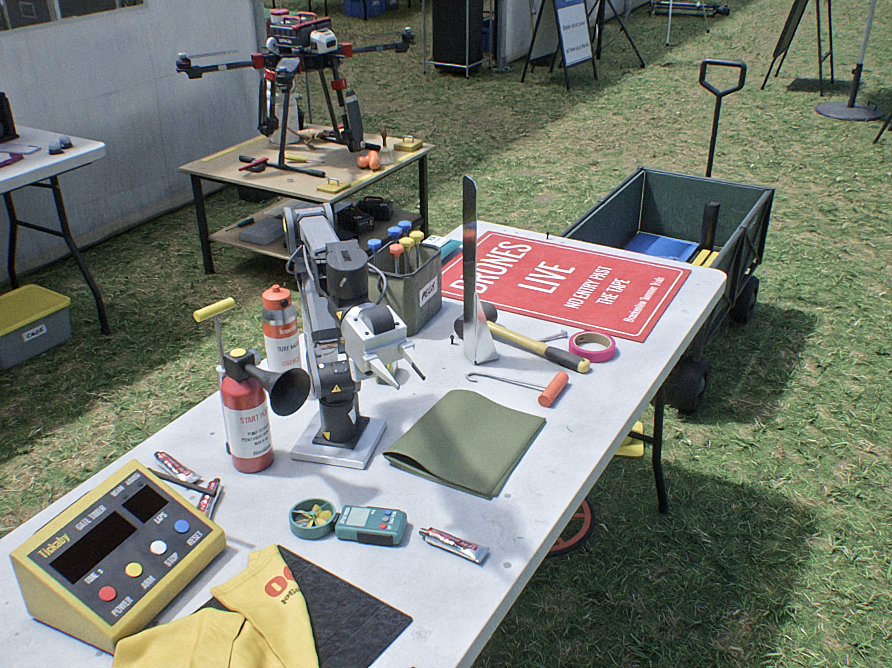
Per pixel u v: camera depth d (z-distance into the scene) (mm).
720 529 2522
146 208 4508
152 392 3148
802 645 2159
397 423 1701
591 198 4829
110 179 4268
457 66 7204
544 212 4659
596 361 1889
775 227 4461
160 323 3618
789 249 4223
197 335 3501
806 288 3824
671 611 2257
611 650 2150
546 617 2242
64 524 1278
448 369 1873
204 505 1469
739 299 3491
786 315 3643
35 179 3047
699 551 2445
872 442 2878
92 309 3730
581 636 2188
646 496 2650
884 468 2760
